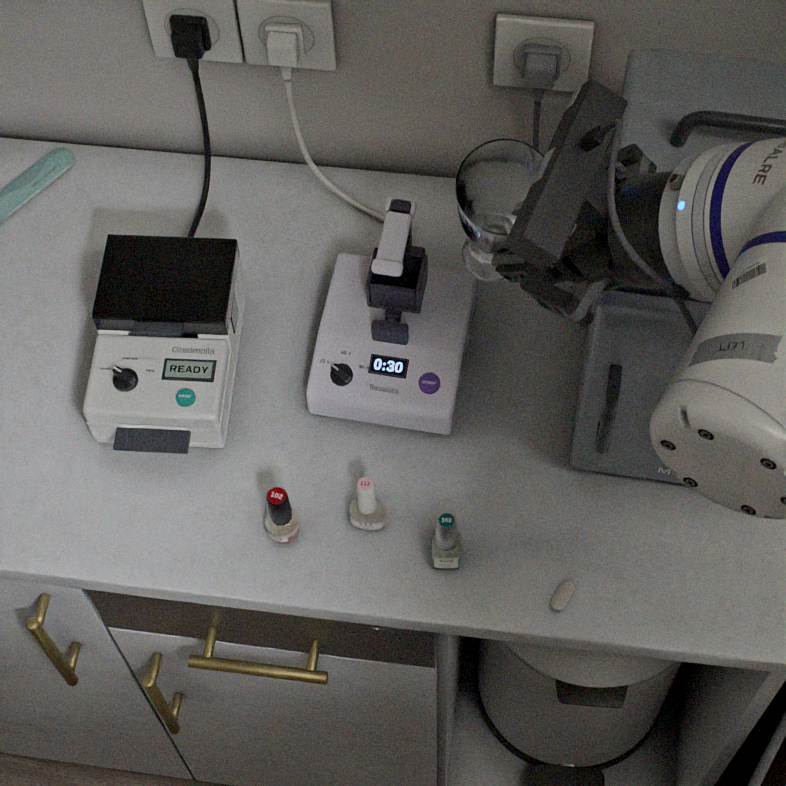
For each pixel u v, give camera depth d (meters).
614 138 0.868
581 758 1.770
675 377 0.759
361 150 1.406
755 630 1.178
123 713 1.616
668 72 1.119
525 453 1.263
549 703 1.607
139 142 1.442
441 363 1.248
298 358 1.315
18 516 1.245
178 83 1.355
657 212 0.889
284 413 1.288
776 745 0.564
